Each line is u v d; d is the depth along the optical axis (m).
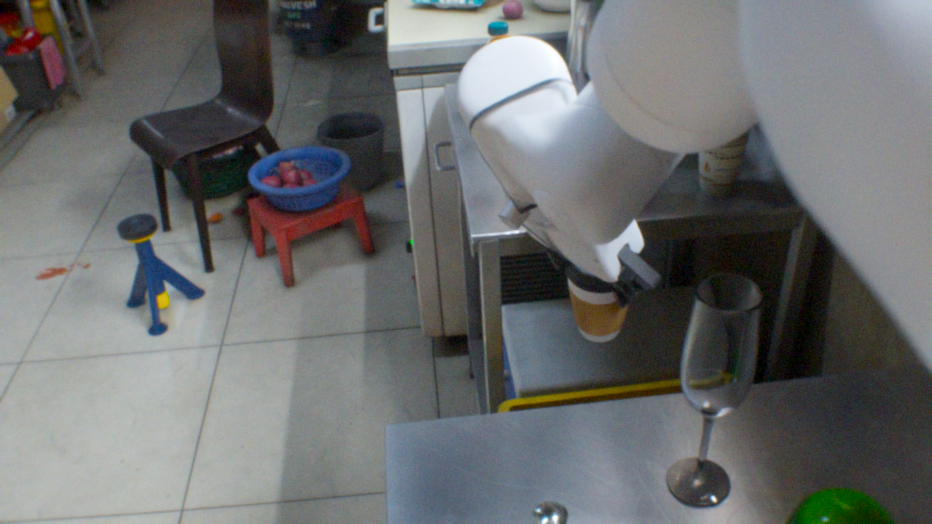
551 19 1.856
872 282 0.141
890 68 0.113
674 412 0.812
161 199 2.782
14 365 2.261
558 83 0.506
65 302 2.517
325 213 2.499
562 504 0.722
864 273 0.143
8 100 3.387
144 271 2.361
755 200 1.254
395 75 1.777
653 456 0.765
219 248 2.743
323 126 3.007
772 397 0.821
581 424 0.805
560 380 1.495
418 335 2.302
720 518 0.699
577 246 0.648
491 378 1.367
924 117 0.110
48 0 3.800
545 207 0.491
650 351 1.549
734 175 1.247
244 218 2.906
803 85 0.133
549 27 1.808
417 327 2.335
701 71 0.275
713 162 1.232
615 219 0.474
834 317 1.283
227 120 2.629
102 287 2.578
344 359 2.228
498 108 0.505
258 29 2.519
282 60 4.310
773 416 0.798
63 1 5.380
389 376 2.162
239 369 2.212
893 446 0.754
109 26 5.099
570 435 0.793
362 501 1.811
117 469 1.915
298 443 1.970
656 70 0.296
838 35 0.121
